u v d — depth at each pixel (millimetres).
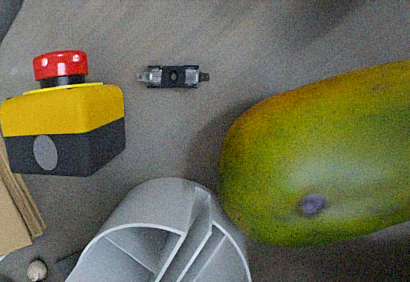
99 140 148
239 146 122
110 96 159
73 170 142
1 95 234
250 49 142
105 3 165
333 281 175
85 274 171
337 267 171
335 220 106
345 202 104
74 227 262
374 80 102
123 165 209
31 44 200
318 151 99
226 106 160
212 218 152
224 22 142
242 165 120
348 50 134
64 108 130
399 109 98
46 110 135
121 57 176
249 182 118
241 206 127
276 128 107
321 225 108
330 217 106
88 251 184
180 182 185
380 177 99
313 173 101
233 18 140
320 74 137
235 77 150
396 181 100
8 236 270
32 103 138
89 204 241
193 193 171
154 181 196
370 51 133
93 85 150
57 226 272
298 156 101
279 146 105
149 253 177
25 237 258
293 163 102
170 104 175
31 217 267
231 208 136
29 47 202
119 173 214
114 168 214
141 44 167
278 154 105
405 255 160
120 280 180
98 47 179
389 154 98
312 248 170
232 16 140
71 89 129
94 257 186
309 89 109
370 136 98
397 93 99
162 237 198
